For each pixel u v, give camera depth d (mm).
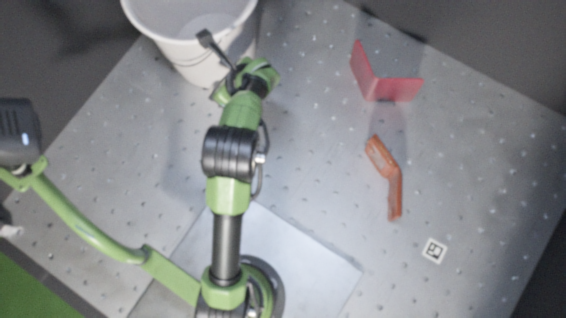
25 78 847
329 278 900
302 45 1063
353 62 1005
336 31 1069
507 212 932
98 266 942
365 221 941
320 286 896
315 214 950
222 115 530
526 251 909
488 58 963
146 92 1048
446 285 898
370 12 1066
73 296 930
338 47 1057
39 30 813
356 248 926
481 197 943
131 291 924
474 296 890
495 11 841
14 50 789
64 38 877
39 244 961
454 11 902
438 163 968
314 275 903
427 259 914
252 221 939
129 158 1005
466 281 898
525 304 850
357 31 1066
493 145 973
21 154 532
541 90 954
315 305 887
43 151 1011
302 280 901
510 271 900
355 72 1015
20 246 962
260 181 524
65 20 854
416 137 986
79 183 994
